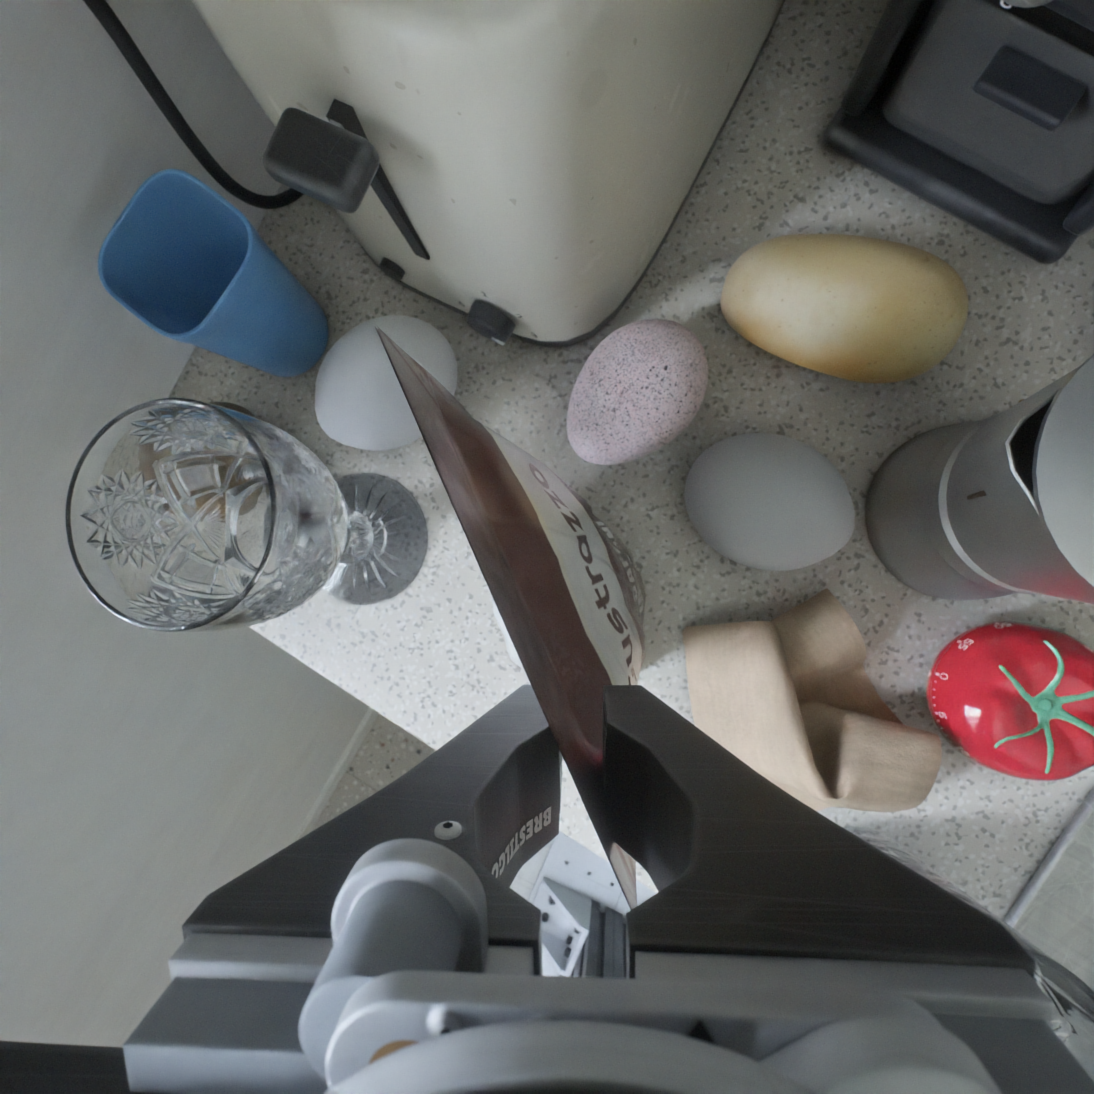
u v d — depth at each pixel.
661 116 0.222
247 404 0.372
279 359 0.331
